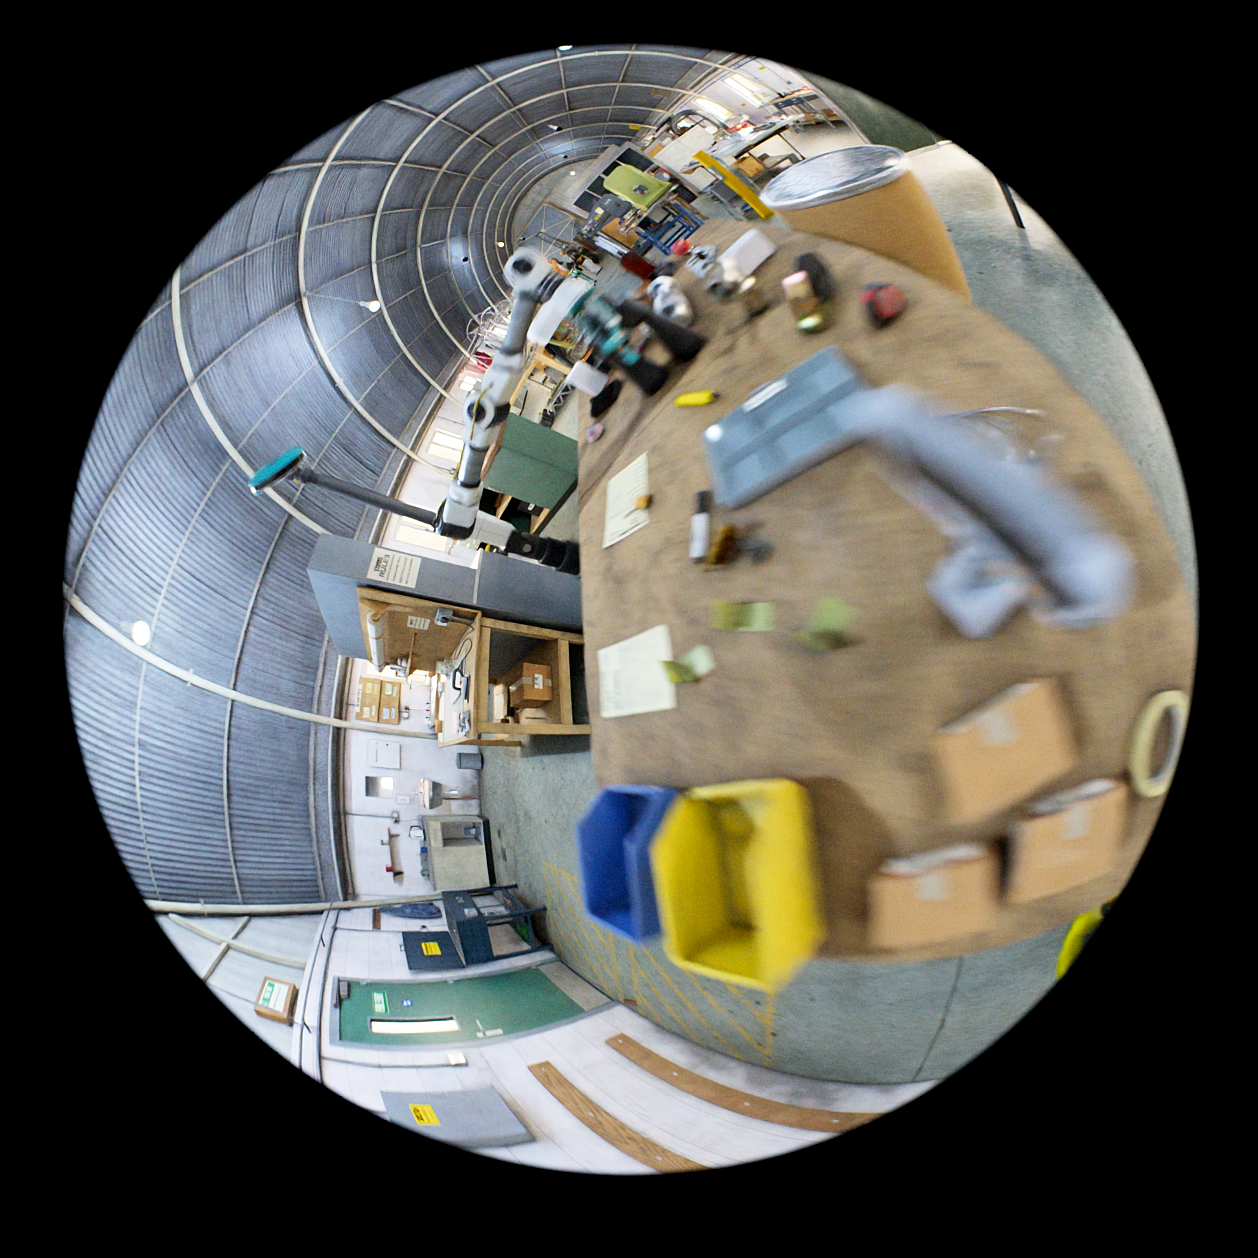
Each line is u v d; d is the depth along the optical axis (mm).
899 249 354
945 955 111
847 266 337
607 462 915
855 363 353
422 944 1730
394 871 2920
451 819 3564
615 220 4063
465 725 1754
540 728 1941
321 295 2110
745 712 436
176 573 1156
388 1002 777
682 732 517
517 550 1222
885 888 188
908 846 219
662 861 345
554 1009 1208
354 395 3815
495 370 604
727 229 663
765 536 463
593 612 808
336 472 3630
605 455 936
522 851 2844
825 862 286
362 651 2425
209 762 1255
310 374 2709
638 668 634
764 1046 564
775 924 219
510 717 2817
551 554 1305
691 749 495
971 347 196
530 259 388
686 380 688
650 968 1281
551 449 2986
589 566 870
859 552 346
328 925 1426
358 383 3851
